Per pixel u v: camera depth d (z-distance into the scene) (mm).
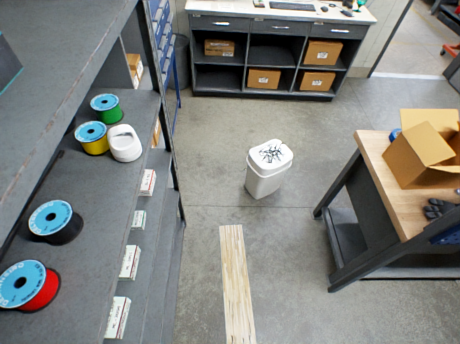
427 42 4277
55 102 354
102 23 511
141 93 957
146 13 742
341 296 1701
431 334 1596
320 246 1910
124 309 771
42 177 698
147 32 805
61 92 368
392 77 3498
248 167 1957
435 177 1087
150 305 1138
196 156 2382
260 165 1786
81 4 561
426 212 1090
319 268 1807
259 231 1954
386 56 3869
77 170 720
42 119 331
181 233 1777
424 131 1085
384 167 1236
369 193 1410
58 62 415
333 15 2263
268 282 1726
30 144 304
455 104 3191
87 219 631
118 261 578
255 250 1859
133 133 711
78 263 565
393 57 3864
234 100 2950
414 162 1082
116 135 726
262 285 1712
